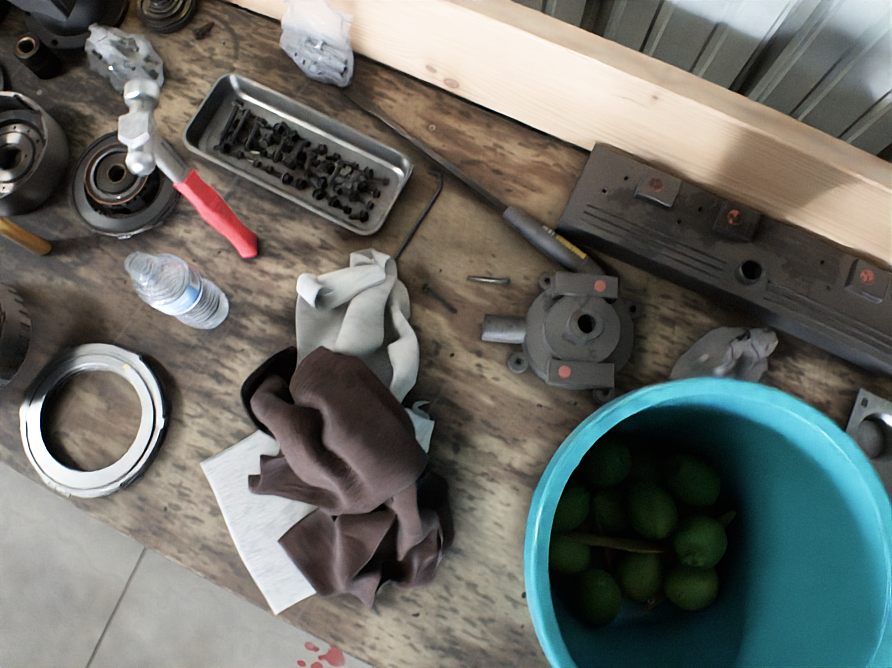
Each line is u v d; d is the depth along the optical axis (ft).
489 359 2.823
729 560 2.461
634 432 2.553
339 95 3.088
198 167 3.020
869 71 2.373
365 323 2.692
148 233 2.957
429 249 2.929
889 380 2.785
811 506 1.934
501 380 2.803
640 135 2.706
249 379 2.645
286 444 2.479
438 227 2.950
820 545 1.910
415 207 2.971
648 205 2.800
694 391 1.696
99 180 2.881
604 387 2.597
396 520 2.631
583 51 2.421
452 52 2.756
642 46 2.844
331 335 2.844
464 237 2.939
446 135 3.041
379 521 2.517
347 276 2.726
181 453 2.755
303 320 2.777
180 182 2.173
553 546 2.484
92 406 2.799
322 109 3.074
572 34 2.436
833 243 2.788
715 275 2.724
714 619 2.313
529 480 2.716
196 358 2.837
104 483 2.663
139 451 2.687
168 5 3.083
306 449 2.435
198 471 2.739
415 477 2.437
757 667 1.895
